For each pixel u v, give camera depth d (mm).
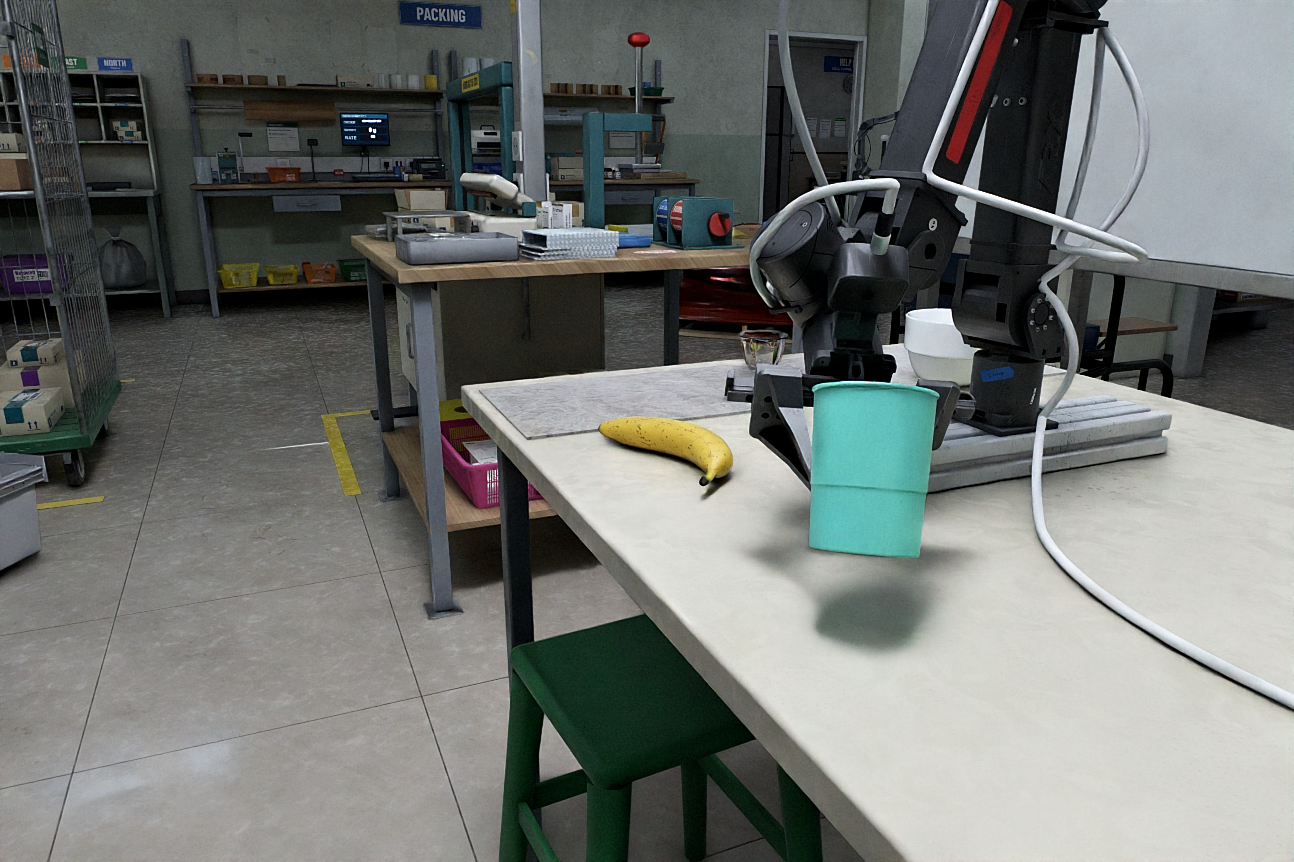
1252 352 4914
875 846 386
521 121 2581
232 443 3295
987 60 664
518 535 1138
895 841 373
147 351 4868
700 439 806
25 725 1647
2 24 2368
